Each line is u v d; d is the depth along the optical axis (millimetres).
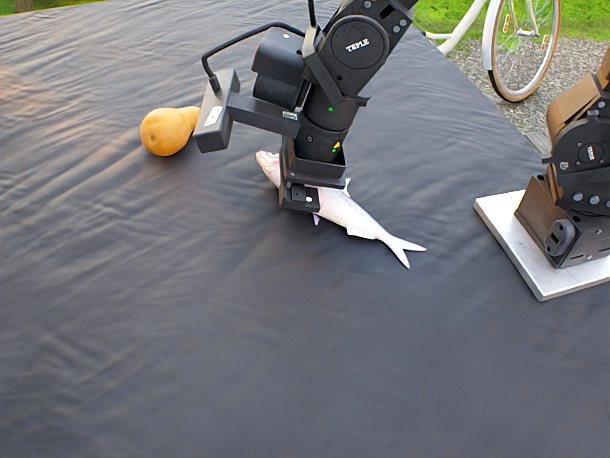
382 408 436
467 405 439
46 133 709
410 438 416
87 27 974
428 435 418
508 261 562
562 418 429
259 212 604
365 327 496
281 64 469
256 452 404
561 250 511
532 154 710
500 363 470
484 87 2474
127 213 596
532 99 2421
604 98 411
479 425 425
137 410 425
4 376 438
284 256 557
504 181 663
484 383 454
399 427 424
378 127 737
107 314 494
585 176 460
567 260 525
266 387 447
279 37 480
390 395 445
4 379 436
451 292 529
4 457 385
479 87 2471
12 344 462
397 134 727
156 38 934
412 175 663
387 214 609
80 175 643
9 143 690
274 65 472
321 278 538
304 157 549
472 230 595
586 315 511
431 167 676
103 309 498
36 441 397
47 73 837
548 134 522
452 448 410
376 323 500
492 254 569
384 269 549
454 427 424
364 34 414
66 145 688
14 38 942
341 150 565
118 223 584
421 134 730
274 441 412
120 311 497
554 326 500
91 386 438
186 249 559
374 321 501
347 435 418
